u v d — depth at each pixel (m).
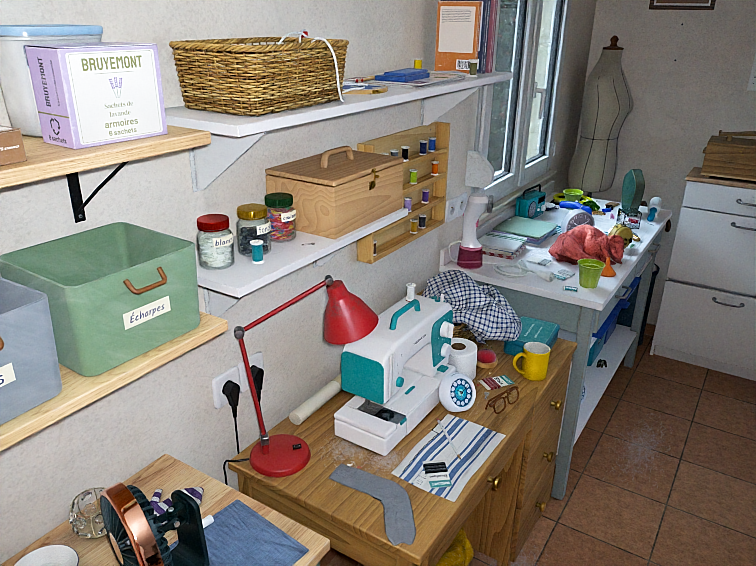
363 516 1.396
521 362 2.014
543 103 2.771
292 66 1.147
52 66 0.814
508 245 2.505
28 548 1.139
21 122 0.916
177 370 1.390
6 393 0.823
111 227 1.130
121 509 0.931
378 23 1.731
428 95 1.546
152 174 1.216
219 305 1.402
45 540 1.157
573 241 2.429
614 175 3.411
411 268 2.239
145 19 1.128
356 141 1.771
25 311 0.819
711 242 3.194
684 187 3.426
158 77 0.921
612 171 3.355
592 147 3.285
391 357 1.508
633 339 3.303
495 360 1.986
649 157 3.471
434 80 1.605
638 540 2.322
